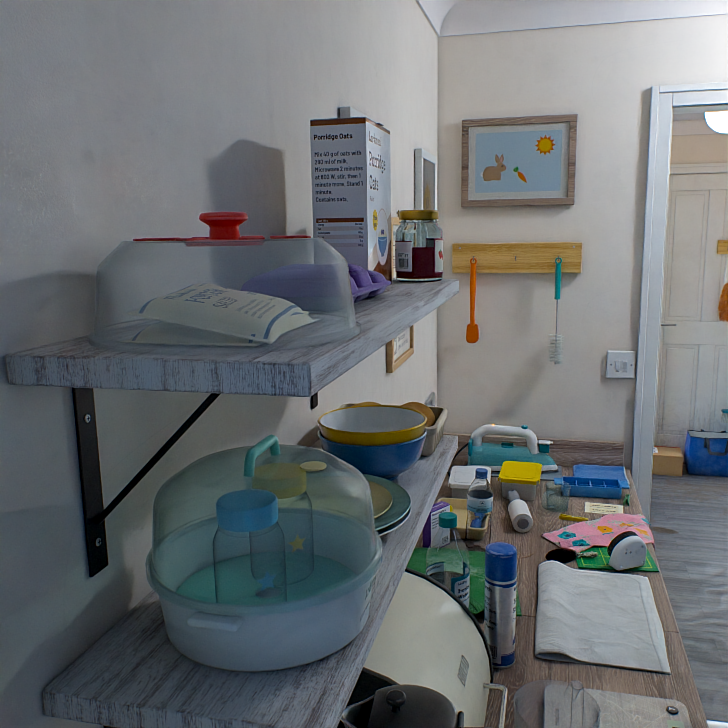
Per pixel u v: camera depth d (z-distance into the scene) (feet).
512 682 4.125
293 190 3.437
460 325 7.852
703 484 15.717
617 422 7.641
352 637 1.968
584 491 6.896
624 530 5.954
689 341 16.580
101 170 1.979
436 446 3.660
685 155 15.894
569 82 7.156
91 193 1.939
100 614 2.034
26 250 1.706
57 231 1.810
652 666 4.228
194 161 2.486
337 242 3.059
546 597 4.898
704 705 8.513
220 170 2.681
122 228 2.083
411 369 6.510
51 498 1.818
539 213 7.447
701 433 16.616
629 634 4.554
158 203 2.268
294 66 3.401
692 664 9.308
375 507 2.699
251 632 1.804
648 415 7.516
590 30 7.028
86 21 1.897
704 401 16.737
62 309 1.838
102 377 1.589
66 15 1.820
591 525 6.183
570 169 7.237
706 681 8.958
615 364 7.505
